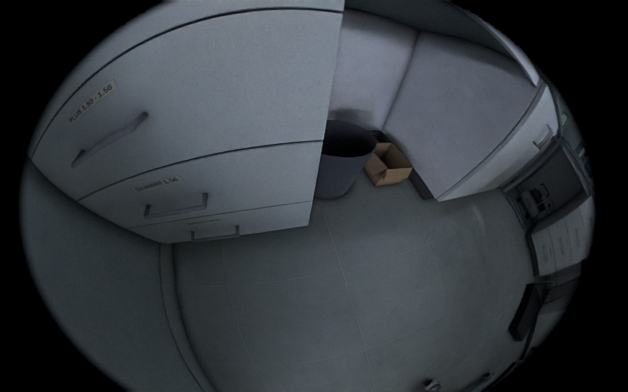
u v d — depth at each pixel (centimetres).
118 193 19.5
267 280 53.9
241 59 8.9
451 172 53.3
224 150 19.7
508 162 37.4
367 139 54.9
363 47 38.2
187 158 19.0
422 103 52.9
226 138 17.9
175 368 18.7
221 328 42.2
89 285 12.9
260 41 7.4
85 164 10.5
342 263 58.2
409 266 57.5
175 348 27.4
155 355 17.1
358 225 66.4
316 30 6.9
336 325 45.8
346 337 43.0
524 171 77.3
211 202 30.9
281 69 11.0
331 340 42.4
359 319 46.9
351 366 35.2
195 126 14.8
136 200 23.2
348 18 22.7
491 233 65.4
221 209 34.5
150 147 14.8
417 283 53.6
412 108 60.2
